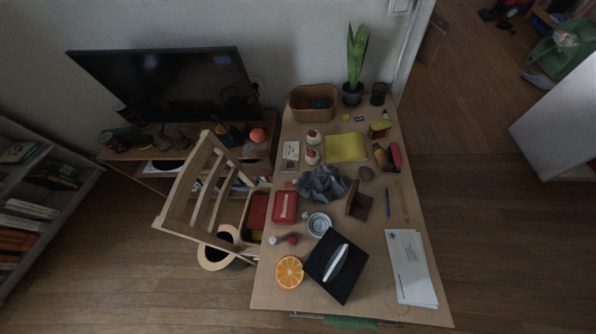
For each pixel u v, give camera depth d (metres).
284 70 1.139
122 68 0.991
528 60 2.217
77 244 1.684
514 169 1.661
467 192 1.593
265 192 1.193
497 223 1.462
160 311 1.378
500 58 2.374
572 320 1.189
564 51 2.007
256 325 1.281
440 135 1.899
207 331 1.294
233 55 0.895
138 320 1.368
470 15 2.907
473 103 2.066
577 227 1.417
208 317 1.330
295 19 0.932
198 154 0.850
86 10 0.978
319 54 1.055
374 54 1.042
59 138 1.813
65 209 1.780
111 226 1.734
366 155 0.969
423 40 2.478
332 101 1.199
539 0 2.546
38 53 1.175
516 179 1.617
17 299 1.523
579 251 1.348
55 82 1.326
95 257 1.613
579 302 1.225
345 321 0.726
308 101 1.150
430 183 1.658
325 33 0.972
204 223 1.662
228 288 1.400
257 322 1.288
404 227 0.796
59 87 1.356
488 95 2.101
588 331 1.166
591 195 1.516
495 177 1.639
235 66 0.937
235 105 1.131
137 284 1.479
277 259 0.778
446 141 1.858
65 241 1.708
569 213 1.465
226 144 1.131
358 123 1.106
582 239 1.380
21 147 1.641
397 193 0.872
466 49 2.529
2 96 1.456
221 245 0.955
